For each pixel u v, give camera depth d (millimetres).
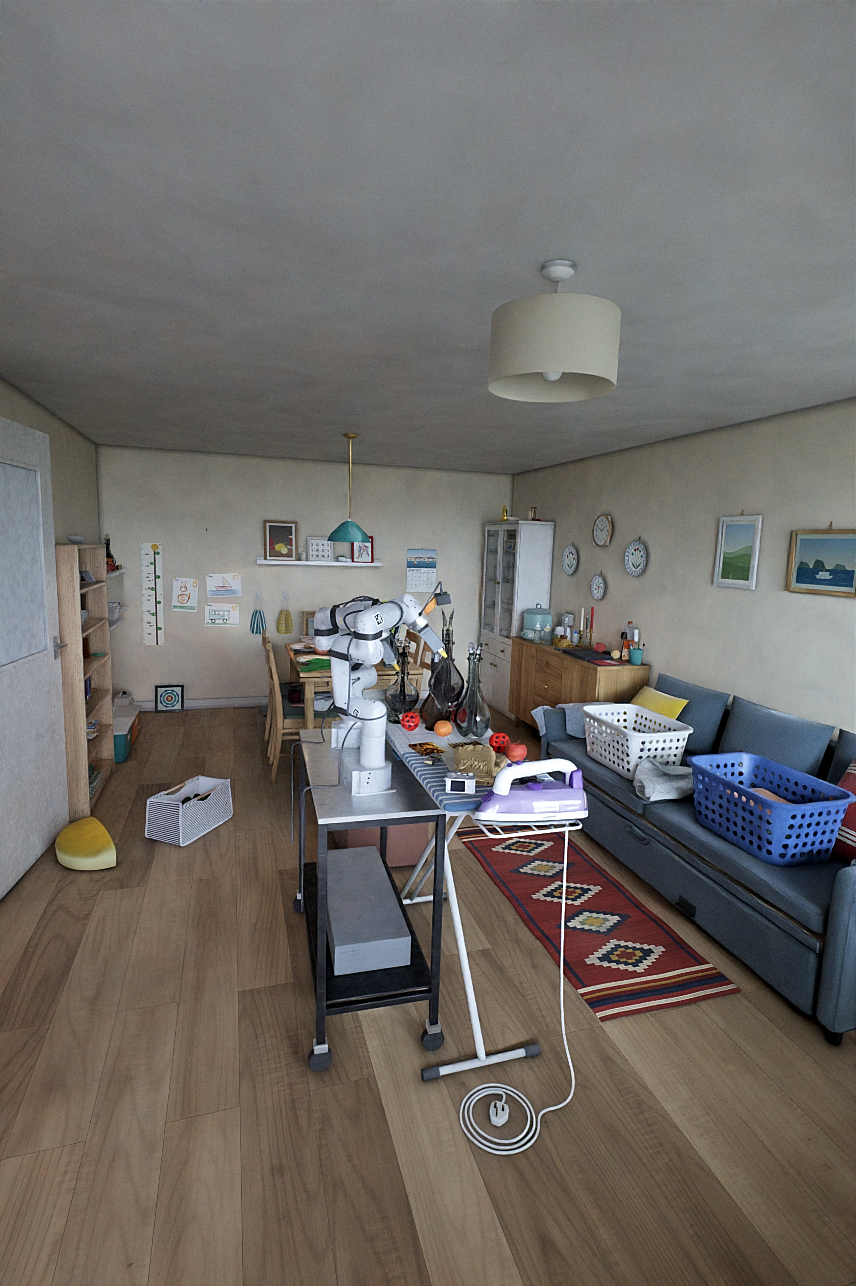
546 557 5663
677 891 2731
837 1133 1753
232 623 5840
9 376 3072
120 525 5444
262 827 3493
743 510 3563
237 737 5055
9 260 1751
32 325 2298
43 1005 2126
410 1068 1922
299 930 2582
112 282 1880
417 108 1084
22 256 1723
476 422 3815
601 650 4777
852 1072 1964
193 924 2598
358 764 2003
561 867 3155
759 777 2785
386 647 2300
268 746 4640
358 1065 1926
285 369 2775
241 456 5651
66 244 1642
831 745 2927
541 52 953
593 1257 1425
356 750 2375
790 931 2178
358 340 2342
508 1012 2167
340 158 1233
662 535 4234
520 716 5396
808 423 3157
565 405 3283
